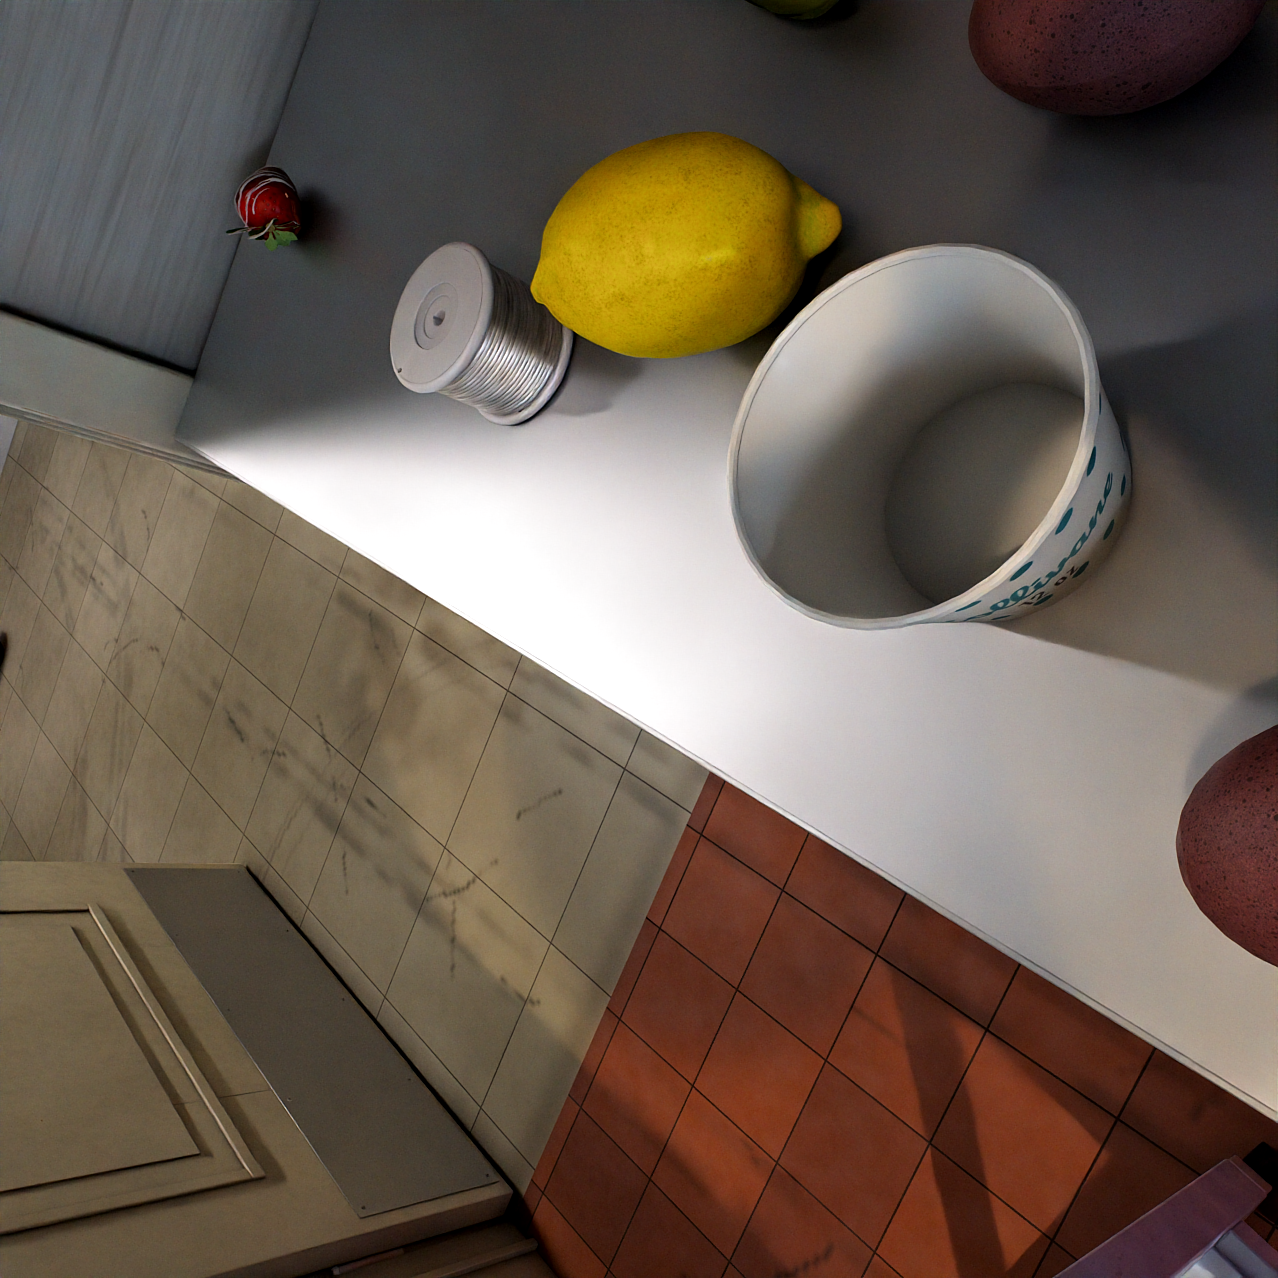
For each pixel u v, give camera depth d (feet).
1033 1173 3.757
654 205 1.116
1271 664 0.888
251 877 7.390
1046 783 0.996
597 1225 4.998
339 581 7.324
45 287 2.185
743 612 1.261
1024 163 1.108
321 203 2.107
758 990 4.615
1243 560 0.914
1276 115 0.952
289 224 2.096
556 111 1.650
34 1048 5.005
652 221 1.119
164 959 6.088
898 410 1.097
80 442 10.976
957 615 0.902
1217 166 0.979
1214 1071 0.870
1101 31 0.904
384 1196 4.950
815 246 1.178
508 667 6.024
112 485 10.240
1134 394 0.997
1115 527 0.957
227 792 7.893
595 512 1.454
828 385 1.048
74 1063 5.010
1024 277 0.859
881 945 4.269
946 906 1.041
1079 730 0.983
